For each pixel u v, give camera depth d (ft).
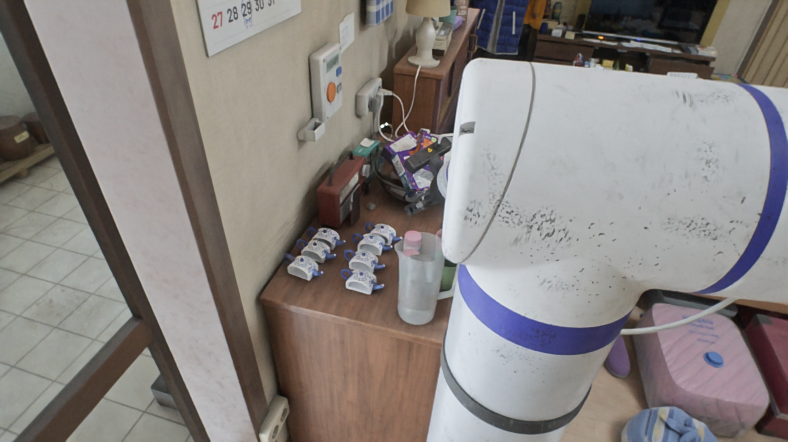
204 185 2.401
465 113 0.693
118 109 2.000
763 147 0.640
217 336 2.936
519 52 14.194
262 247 3.270
